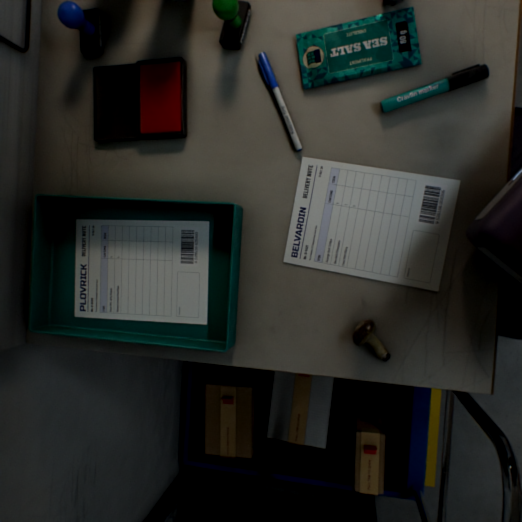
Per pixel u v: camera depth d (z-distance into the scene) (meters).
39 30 0.697
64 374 0.853
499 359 1.426
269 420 1.342
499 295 0.587
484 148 0.587
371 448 1.185
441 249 0.597
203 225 0.651
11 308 0.676
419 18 0.599
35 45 0.691
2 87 0.632
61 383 0.846
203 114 0.654
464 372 0.596
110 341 0.686
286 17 0.631
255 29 0.639
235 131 0.646
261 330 0.644
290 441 1.330
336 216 0.621
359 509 1.358
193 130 0.658
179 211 0.659
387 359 0.598
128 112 0.672
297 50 0.629
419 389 1.312
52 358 0.815
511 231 0.490
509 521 0.628
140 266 0.669
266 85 0.637
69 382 0.870
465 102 0.590
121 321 0.678
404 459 1.320
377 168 0.610
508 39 0.580
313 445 1.320
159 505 1.318
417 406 1.314
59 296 0.696
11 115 0.652
